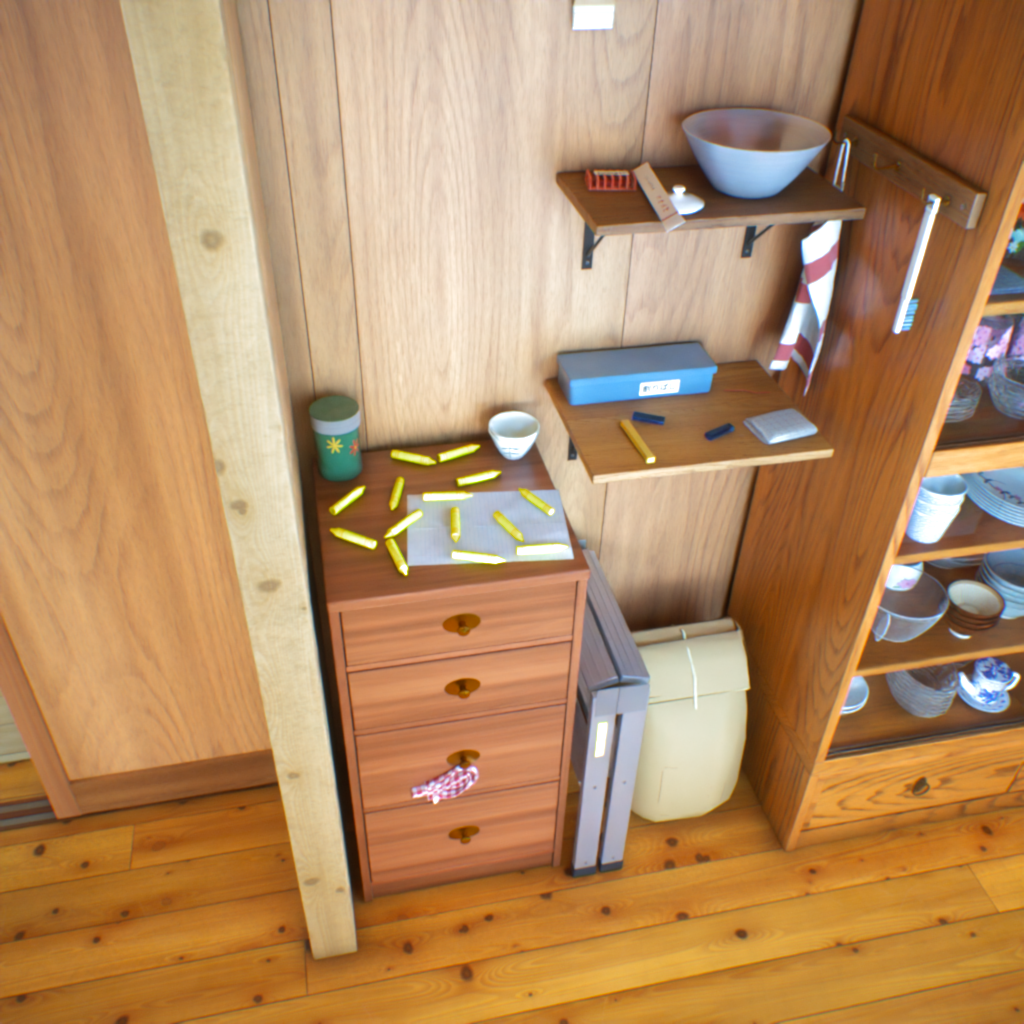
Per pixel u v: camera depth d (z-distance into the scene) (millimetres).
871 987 1760
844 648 1643
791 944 1821
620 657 1641
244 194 921
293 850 1562
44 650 1737
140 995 1722
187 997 1721
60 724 1855
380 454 1671
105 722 1877
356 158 1395
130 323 1405
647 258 1592
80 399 1460
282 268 1471
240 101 1014
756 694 2019
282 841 1971
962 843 2001
